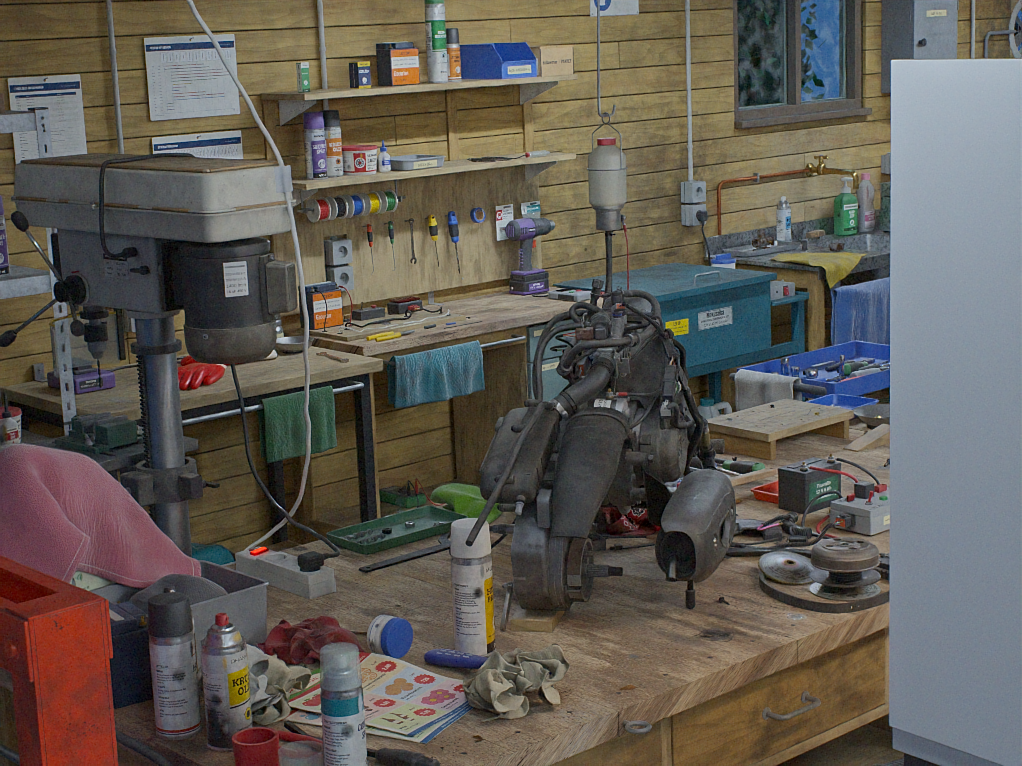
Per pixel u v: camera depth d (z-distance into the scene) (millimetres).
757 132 6984
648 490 3088
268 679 2653
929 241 2182
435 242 5889
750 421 4092
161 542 3000
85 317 3429
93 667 2209
